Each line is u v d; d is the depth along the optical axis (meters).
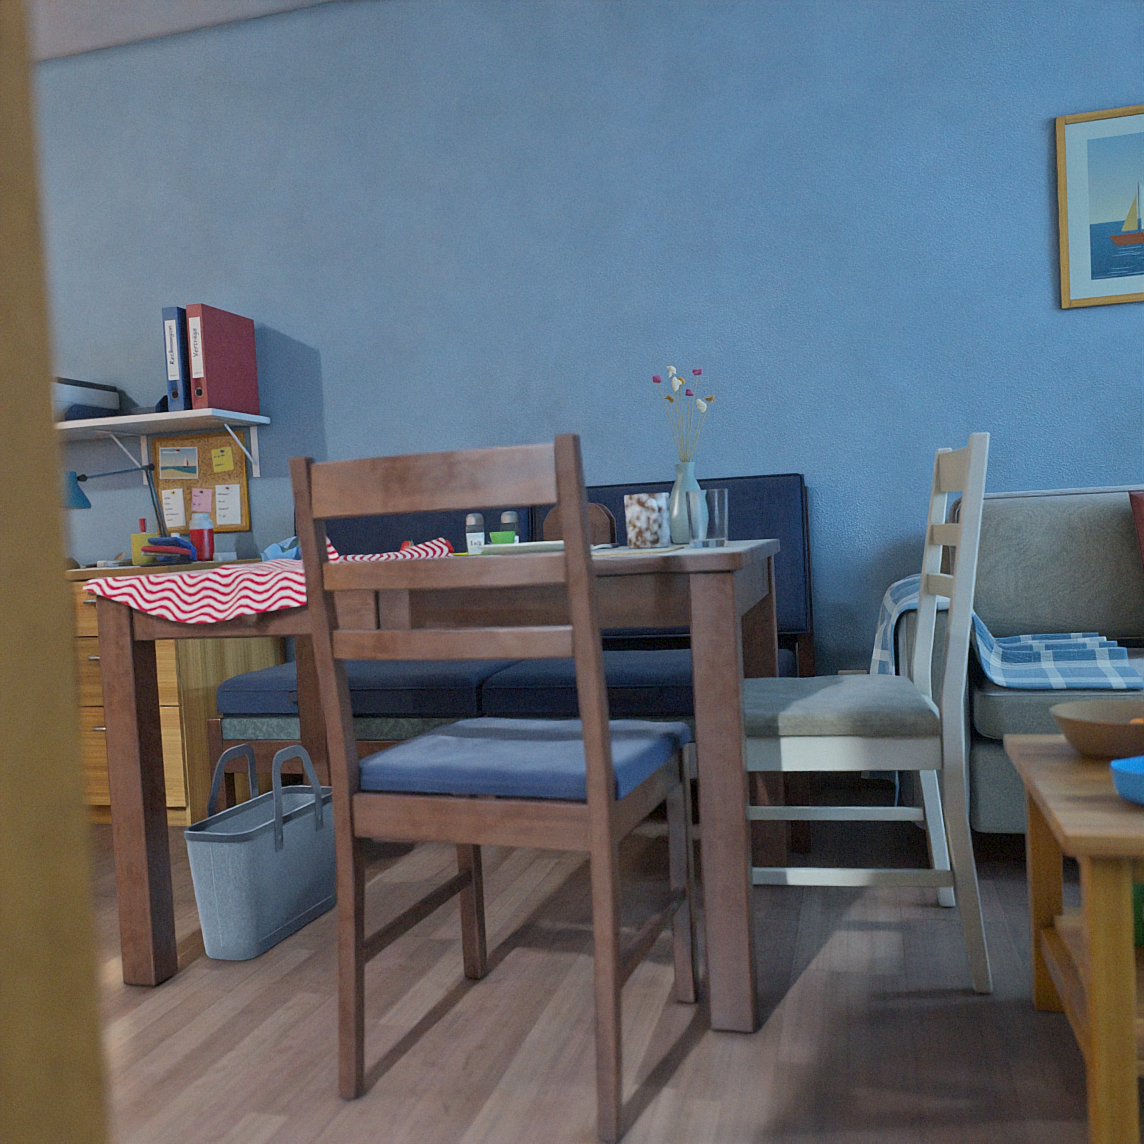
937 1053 1.537
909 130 2.905
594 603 1.336
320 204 3.392
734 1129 1.373
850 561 3.011
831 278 2.982
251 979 1.926
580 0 3.130
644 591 1.631
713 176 3.054
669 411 3.127
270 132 3.426
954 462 1.952
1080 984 1.435
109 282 3.620
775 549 2.171
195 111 3.495
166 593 1.826
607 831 1.361
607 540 2.233
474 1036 1.663
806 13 2.961
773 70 2.993
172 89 3.513
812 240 2.990
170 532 3.596
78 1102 0.514
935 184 2.895
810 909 2.124
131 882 1.906
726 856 1.611
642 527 1.850
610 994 1.360
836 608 3.029
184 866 2.631
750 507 2.957
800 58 2.972
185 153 3.514
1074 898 2.108
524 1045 1.626
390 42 3.298
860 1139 1.336
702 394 3.098
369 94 3.326
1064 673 2.173
